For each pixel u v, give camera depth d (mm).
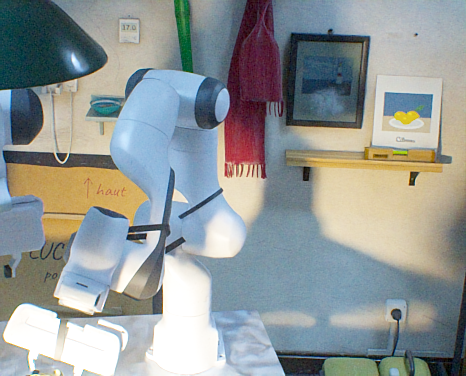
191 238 2177
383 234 3486
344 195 3434
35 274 3467
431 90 3286
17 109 1584
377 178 3411
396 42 3240
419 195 3432
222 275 3547
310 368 3669
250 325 2516
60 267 3461
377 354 3647
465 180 3411
